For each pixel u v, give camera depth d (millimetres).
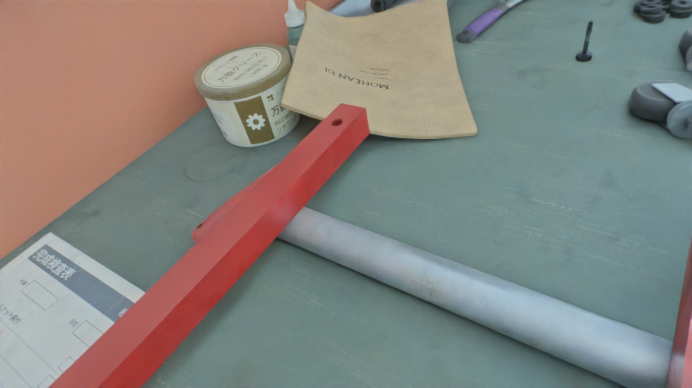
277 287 378
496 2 710
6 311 411
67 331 381
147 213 483
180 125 611
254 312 364
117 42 511
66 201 512
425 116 510
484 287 302
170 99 587
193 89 613
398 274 332
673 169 393
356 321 340
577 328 271
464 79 563
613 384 276
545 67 548
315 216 383
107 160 539
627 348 258
